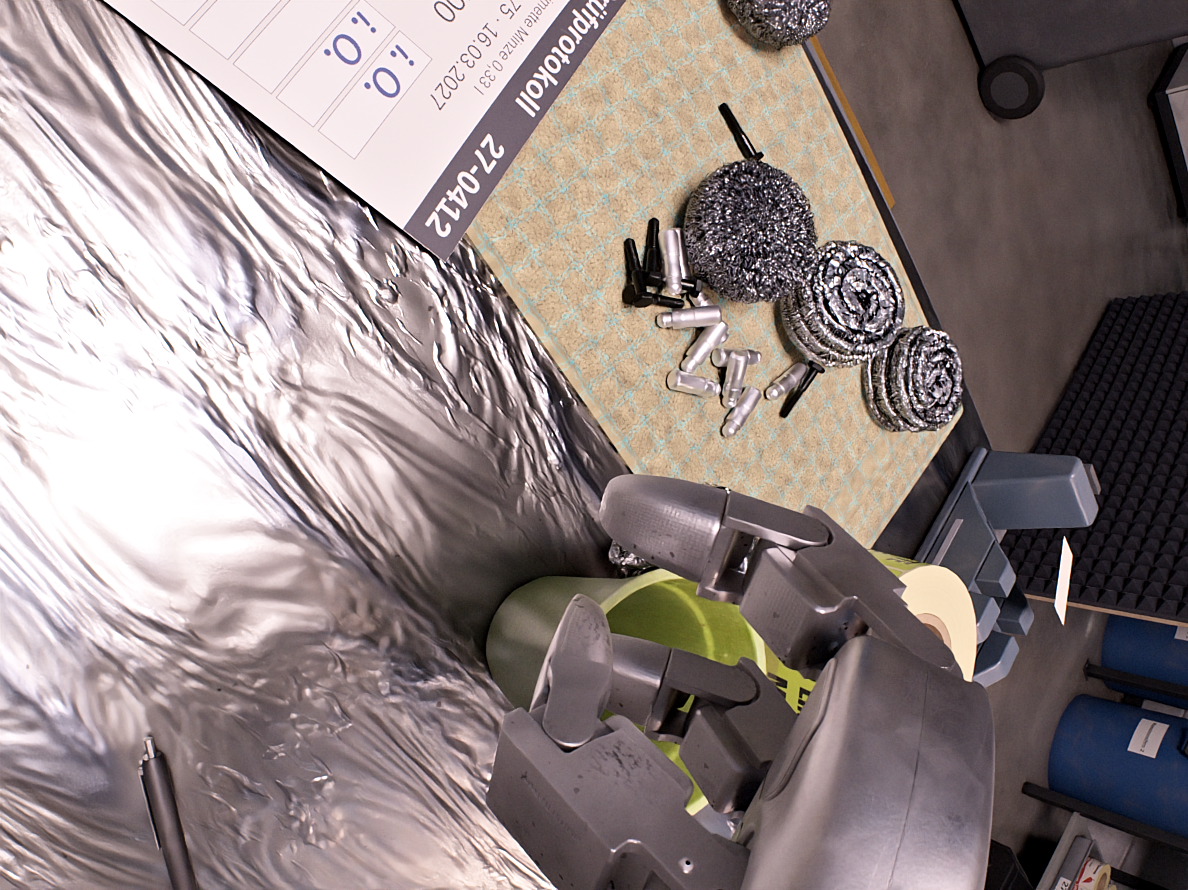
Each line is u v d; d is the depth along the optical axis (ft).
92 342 0.891
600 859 0.418
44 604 0.871
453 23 1.115
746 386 1.528
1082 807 7.776
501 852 1.273
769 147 1.534
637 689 0.687
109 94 0.877
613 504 0.627
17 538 0.851
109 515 0.913
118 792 0.925
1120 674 8.848
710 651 1.159
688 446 1.448
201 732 0.988
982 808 0.379
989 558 1.756
